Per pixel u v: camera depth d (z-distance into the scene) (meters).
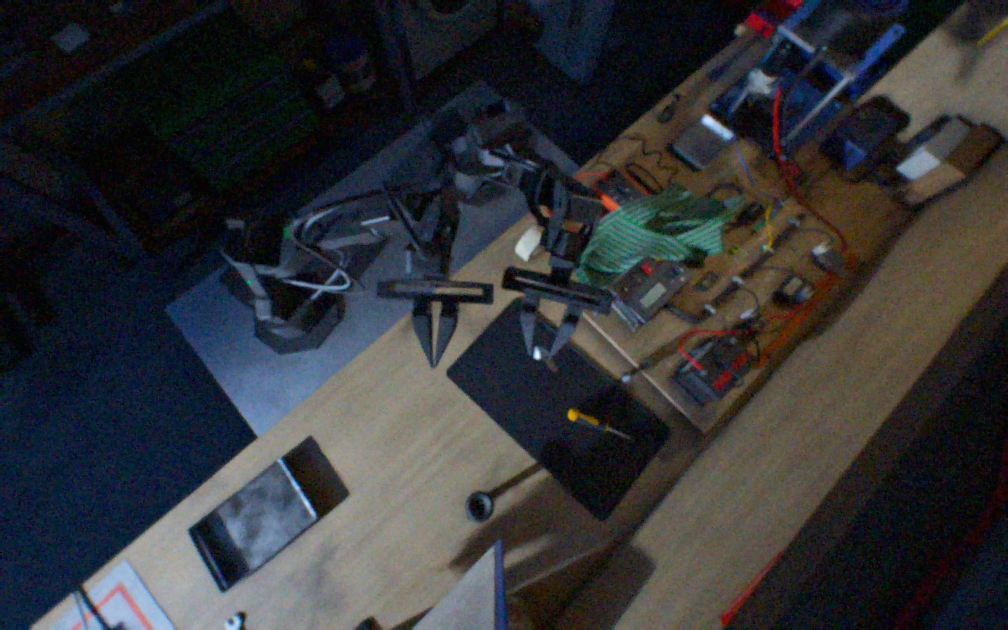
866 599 0.131
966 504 0.139
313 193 1.999
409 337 0.888
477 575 0.394
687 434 0.839
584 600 0.711
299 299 0.954
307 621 0.740
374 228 0.551
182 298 1.037
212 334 1.012
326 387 0.856
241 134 1.582
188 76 1.494
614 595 0.650
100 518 1.591
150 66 1.505
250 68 1.508
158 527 0.779
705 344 0.854
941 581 0.133
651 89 2.201
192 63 1.511
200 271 1.880
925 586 0.129
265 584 0.755
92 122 1.779
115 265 1.882
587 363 0.874
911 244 0.849
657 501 0.803
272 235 0.639
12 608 1.505
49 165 1.784
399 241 1.088
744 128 1.039
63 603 0.743
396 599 0.751
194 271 1.879
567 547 0.778
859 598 0.131
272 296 0.855
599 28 1.906
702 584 0.514
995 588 0.132
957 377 0.153
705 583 0.512
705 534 0.594
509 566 0.768
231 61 1.516
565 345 0.885
